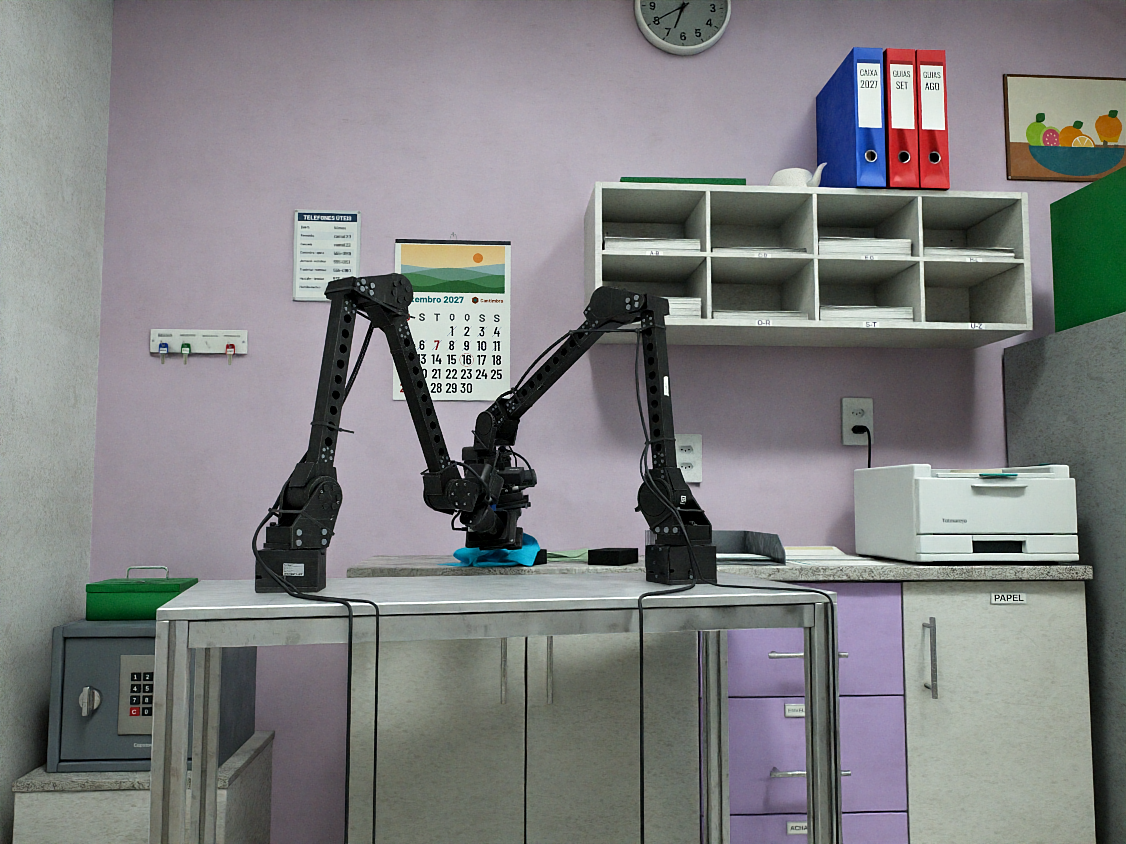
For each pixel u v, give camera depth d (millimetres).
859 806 1954
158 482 2329
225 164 2405
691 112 2502
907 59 2250
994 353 2505
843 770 1919
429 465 1752
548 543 2383
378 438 2375
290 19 2448
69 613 2196
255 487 2344
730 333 2282
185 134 2404
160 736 1223
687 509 1649
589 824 1913
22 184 1963
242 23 2438
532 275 2436
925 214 2381
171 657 1240
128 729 1950
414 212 2429
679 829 1925
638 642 1950
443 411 2392
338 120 2435
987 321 2409
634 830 1919
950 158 2541
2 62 1880
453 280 2416
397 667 1913
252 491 2343
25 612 1989
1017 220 2274
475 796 1903
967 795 1971
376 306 1651
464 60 2471
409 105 2451
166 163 2395
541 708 1926
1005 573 1994
